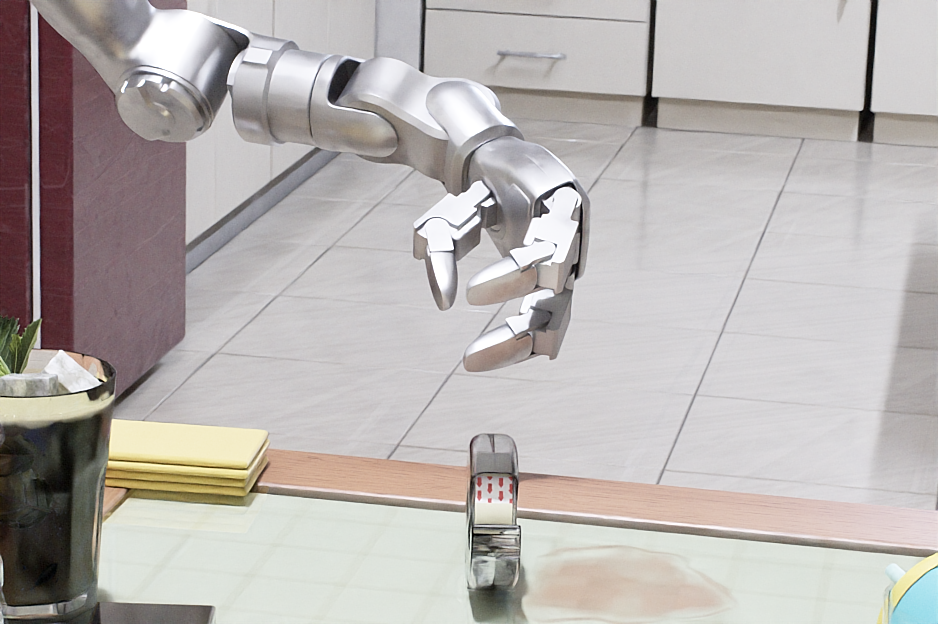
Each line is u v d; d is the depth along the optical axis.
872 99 6.448
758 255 5.383
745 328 4.846
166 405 4.281
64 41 3.815
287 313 4.841
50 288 3.912
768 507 1.577
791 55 6.460
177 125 1.721
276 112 1.698
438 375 4.493
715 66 6.502
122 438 1.592
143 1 1.715
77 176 3.890
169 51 1.706
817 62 6.452
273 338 4.679
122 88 1.709
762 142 6.497
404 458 4.065
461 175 1.660
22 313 3.931
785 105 6.553
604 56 6.548
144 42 1.709
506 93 6.680
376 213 5.632
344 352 4.608
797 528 1.543
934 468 4.098
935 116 6.489
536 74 6.592
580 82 6.576
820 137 6.556
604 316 4.893
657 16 6.499
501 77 6.611
